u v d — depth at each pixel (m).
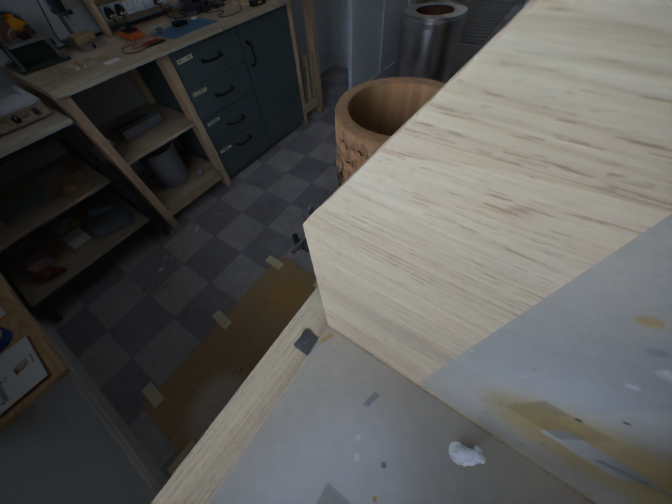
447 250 0.127
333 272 0.233
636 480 0.182
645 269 0.081
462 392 0.262
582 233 0.085
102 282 1.547
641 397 0.122
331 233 0.183
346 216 0.157
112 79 1.586
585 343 0.118
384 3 2.020
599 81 0.059
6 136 1.030
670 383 0.106
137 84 1.634
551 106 0.067
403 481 0.292
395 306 0.209
